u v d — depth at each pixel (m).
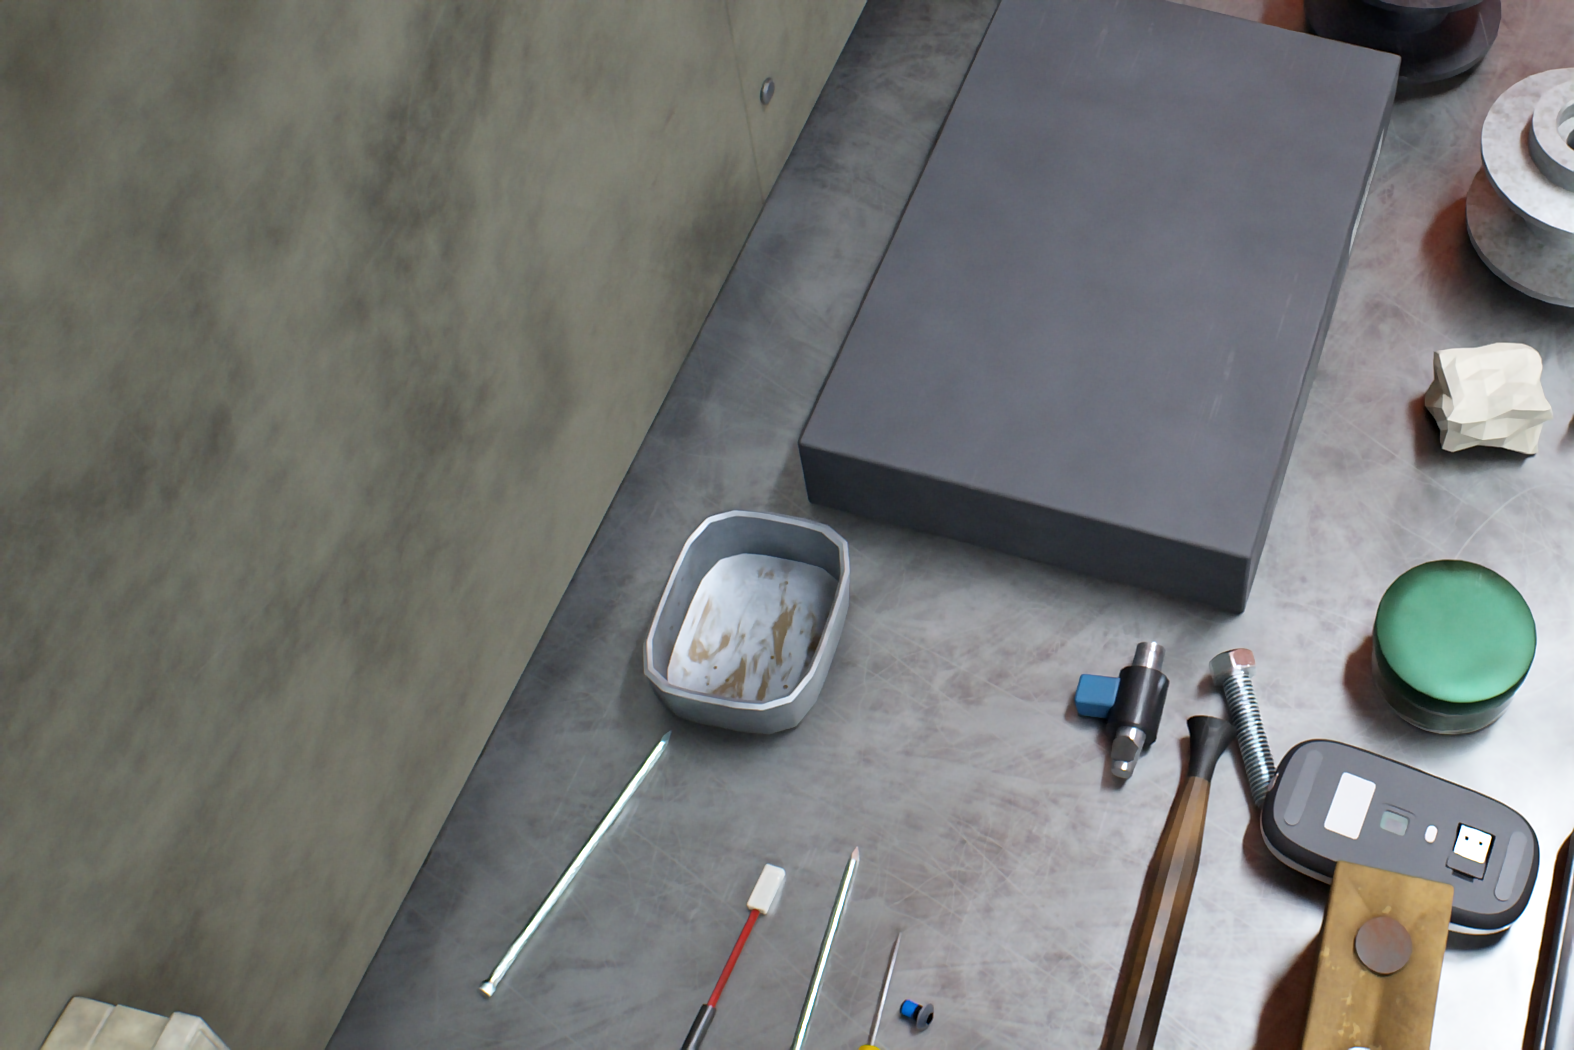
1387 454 1.020
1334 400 1.036
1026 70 1.075
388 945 0.860
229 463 0.643
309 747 0.734
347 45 0.650
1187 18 1.103
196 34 0.578
